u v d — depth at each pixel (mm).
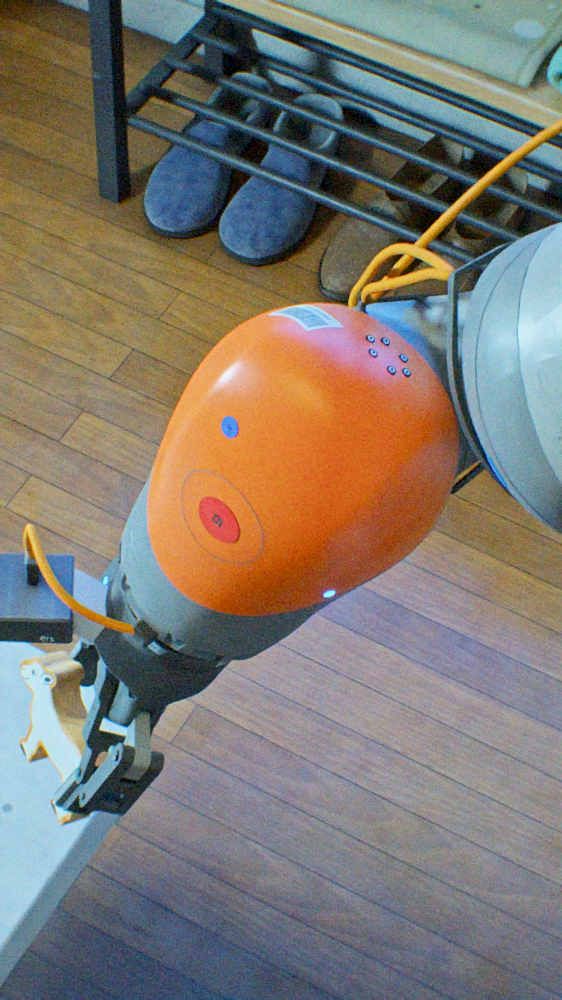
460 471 958
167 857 2038
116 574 1014
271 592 896
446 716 2148
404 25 2125
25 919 1206
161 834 2053
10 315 2474
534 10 2160
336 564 872
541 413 743
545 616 2229
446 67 2109
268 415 837
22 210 2584
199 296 2501
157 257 2539
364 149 2670
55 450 2349
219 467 859
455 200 2598
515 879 2033
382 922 2001
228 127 2575
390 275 919
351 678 2174
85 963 1963
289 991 1952
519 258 771
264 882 2024
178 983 1954
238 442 847
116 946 1976
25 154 2648
